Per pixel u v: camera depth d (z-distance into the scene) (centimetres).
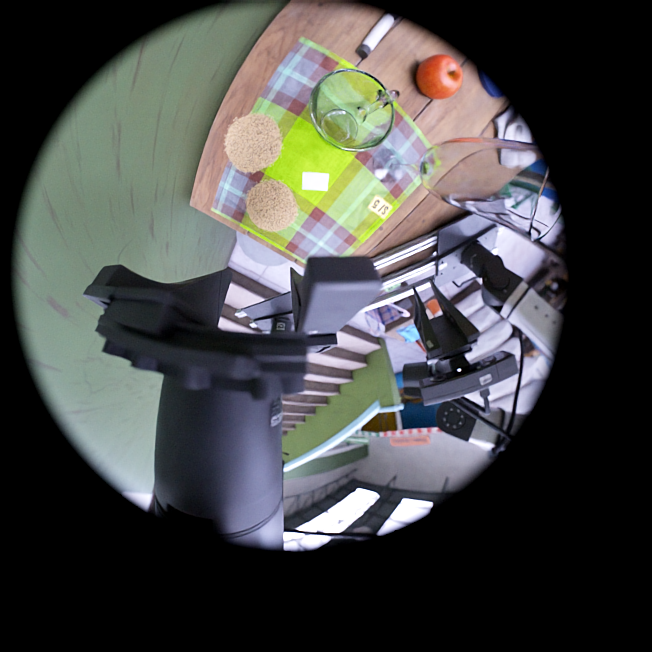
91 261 8.6
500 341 53.0
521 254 61.1
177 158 14.8
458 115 7.4
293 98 12.4
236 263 130.0
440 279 26.0
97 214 7.6
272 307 38.8
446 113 8.1
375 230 24.3
